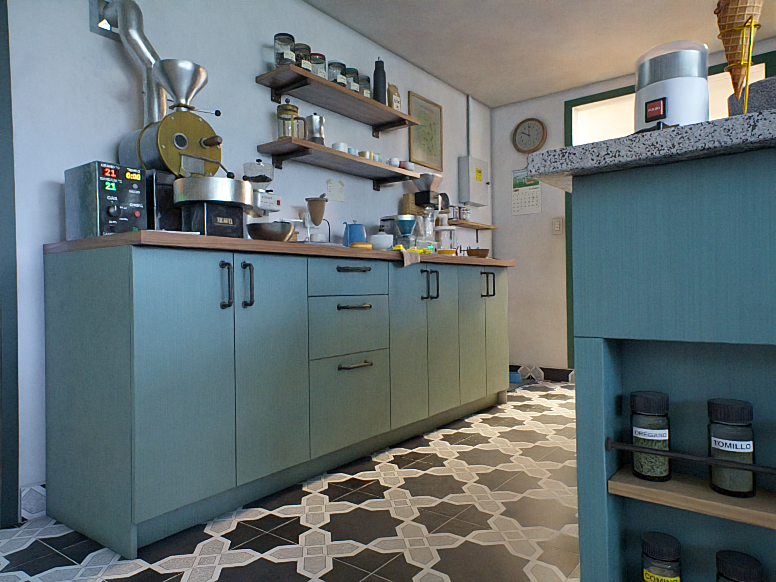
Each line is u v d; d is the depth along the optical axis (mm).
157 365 1542
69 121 1905
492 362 3214
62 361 1753
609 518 683
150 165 1875
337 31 3006
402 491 1956
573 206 695
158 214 1799
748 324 585
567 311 4116
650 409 669
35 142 1822
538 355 4265
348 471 2179
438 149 3805
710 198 605
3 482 1741
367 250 2214
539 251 4250
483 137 4384
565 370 4129
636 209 650
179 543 1593
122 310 1522
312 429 2024
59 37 1888
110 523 1569
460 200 4048
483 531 1630
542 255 4235
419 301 2604
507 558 1469
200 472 1648
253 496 1891
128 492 1508
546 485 2000
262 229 1907
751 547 659
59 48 1887
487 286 3086
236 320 1756
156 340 1540
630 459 738
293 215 2725
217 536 1630
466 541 1567
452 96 3997
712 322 605
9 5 1777
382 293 2373
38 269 1822
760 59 3394
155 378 1537
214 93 2369
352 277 2214
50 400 1809
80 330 1676
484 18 3006
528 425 2866
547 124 4203
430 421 2795
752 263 582
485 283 3154
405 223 2714
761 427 651
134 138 1910
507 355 3379
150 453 1524
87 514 1653
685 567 701
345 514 1765
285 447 1917
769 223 574
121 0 1922
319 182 2877
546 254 4216
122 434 1527
